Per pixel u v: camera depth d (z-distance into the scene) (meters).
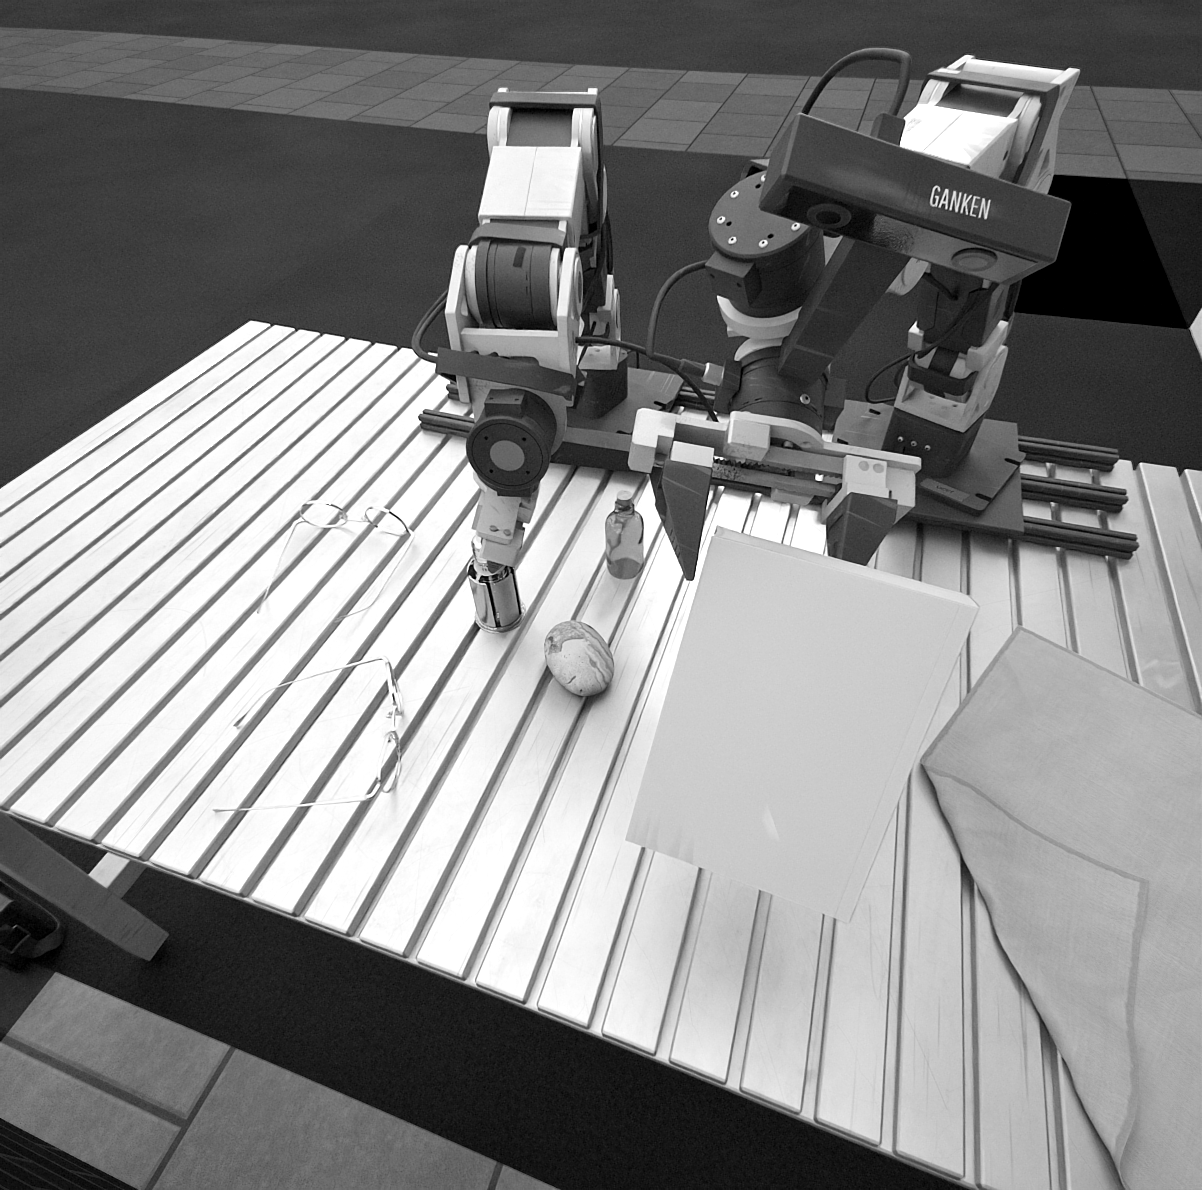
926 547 0.774
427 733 0.623
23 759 0.615
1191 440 2.173
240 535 0.807
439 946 0.504
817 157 0.292
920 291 0.660
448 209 3.637
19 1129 1.051
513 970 0.493
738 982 0.486
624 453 0.583
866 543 0.379
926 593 0.342
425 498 0.848
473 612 0.720
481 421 0.467
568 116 0.556
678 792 0.398
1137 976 0.486
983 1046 0.460
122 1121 1.072
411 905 0.524
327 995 1.182
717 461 0.422
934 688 0.352
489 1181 1.016
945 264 0.329
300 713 0.641
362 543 0.795
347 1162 1.034
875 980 0.486
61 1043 1.142
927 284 0.648
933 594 0.344
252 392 1.015
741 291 0.369
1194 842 0.547
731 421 0.390
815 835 0.386
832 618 0.355
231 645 0.697
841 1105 0.440
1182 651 0.682
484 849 0.551
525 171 0.525
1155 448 2.151
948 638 0.344
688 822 0.401
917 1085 0.447
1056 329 2.656
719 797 0.393
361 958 1.218
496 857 0.546
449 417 0.933
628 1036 0.465
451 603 0.729
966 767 0.591
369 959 1.216
